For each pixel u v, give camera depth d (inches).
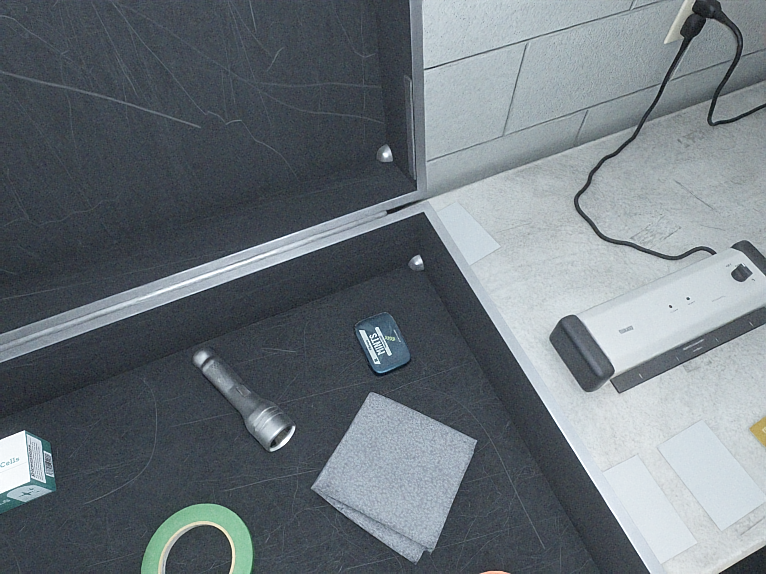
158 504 23.94
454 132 37.68
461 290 25.96
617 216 40.24
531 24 32.58
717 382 33.44
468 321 26.62
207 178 25.54
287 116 25.07
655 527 29.03
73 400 26.42
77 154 22.35
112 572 22.55
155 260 24.79
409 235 28.14
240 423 25.85
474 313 25.44
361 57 24.60
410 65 22.01
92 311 23.49
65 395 26.55
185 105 22.81
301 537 23.27
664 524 29.11
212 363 26.15
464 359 27.63
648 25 37.20
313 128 26.06
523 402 23.77
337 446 24.95
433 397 26.57
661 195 41.32
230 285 25.06
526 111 39.18
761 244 38.95
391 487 23.62
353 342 28.11
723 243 38.98
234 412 26.13
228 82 22.89
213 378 25.88
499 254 38.40
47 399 26.27
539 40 33.95
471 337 27.06
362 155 28.34
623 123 46.11
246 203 27.12
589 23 34.61
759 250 38.67
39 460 23.80
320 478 23.81
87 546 23.05
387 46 23.56
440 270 27.78
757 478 30.46
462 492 24.26
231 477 24.56
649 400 32.82
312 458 25.01
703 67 44.34
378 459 24.26
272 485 24.38
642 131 44.95
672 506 29.58
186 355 27.68
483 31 31.45
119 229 25.46
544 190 41.54
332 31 23.24
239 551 22.56
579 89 39.72
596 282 37.21
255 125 24.72
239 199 27.06
